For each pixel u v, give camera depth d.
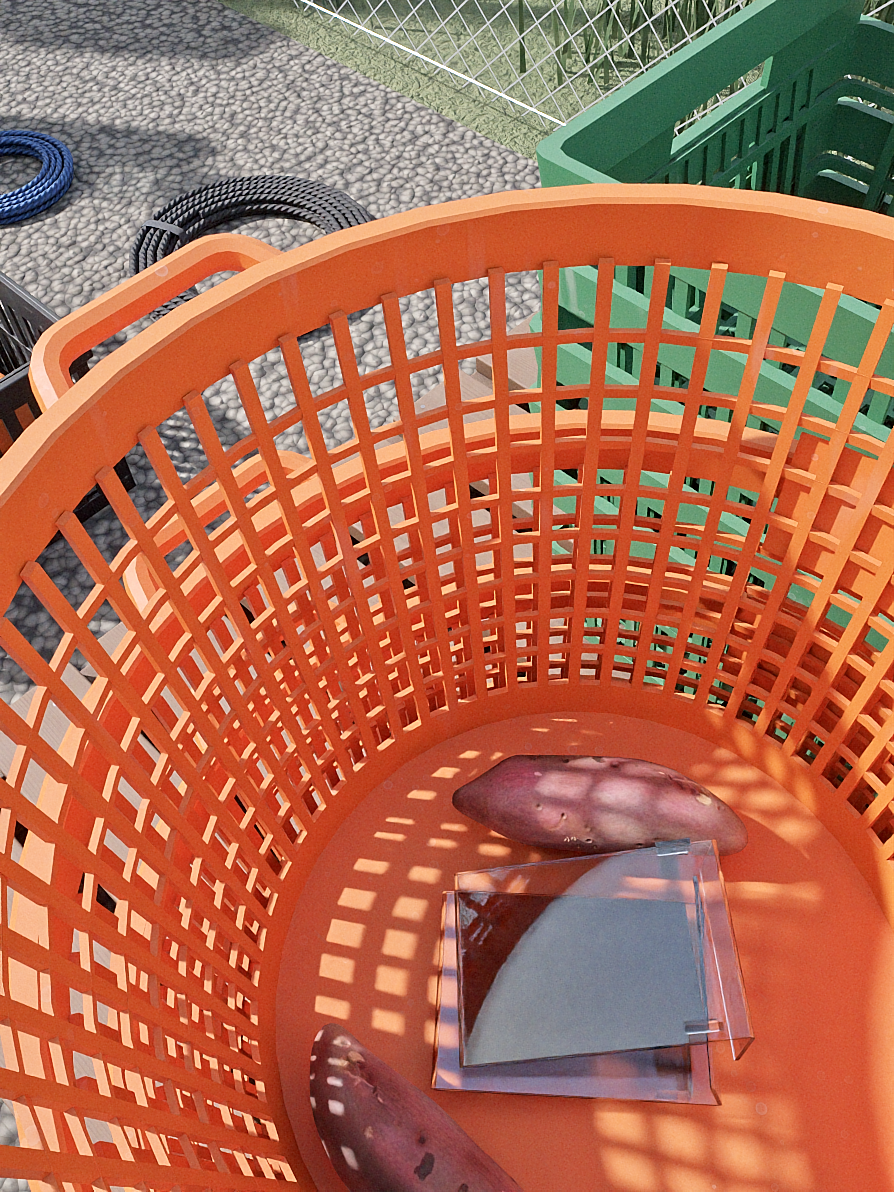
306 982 0.628
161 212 1.754
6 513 0.390
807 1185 0.559
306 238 1.753
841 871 0.656
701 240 0.490
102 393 0.418
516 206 0.478
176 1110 0.445
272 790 0.652
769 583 0.792
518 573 0.710
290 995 0.624
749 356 0.520
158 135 1.943
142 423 0.446
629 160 0.763
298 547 0.544
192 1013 0.573
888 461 0.519
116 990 0.434
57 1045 0.370
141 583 0.549
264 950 0.615
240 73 2.058
